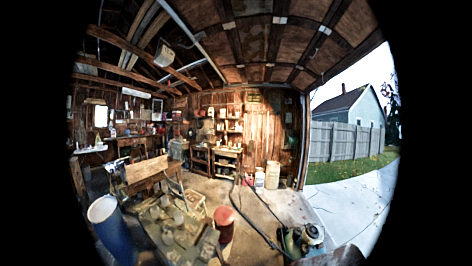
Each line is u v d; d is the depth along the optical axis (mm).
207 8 485
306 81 1230
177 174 1159
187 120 3189
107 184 682
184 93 3343
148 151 3114
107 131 1234
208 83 2801
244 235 940
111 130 1337
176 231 419
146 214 422
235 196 1785
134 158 2306
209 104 2782
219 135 2893
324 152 2897
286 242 640
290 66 1115
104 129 1110
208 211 1330
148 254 358
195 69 2264
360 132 1949
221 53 1088
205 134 2755
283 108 2311
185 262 245
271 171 1926
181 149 2776
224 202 1594
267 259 586
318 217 859
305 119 1769
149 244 469
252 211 1372
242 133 2676
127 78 1860
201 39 829
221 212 962
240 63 1264
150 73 2197
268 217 1202
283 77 1495
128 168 461
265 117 2472
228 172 2585
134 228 505
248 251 717
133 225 529
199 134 3008
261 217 1224
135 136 2149
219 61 1271
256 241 836
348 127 2350
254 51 1661
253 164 2594
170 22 1050
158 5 427
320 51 611
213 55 1129
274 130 2280
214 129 2829
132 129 2281
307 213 1038
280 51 905
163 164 904
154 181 759
